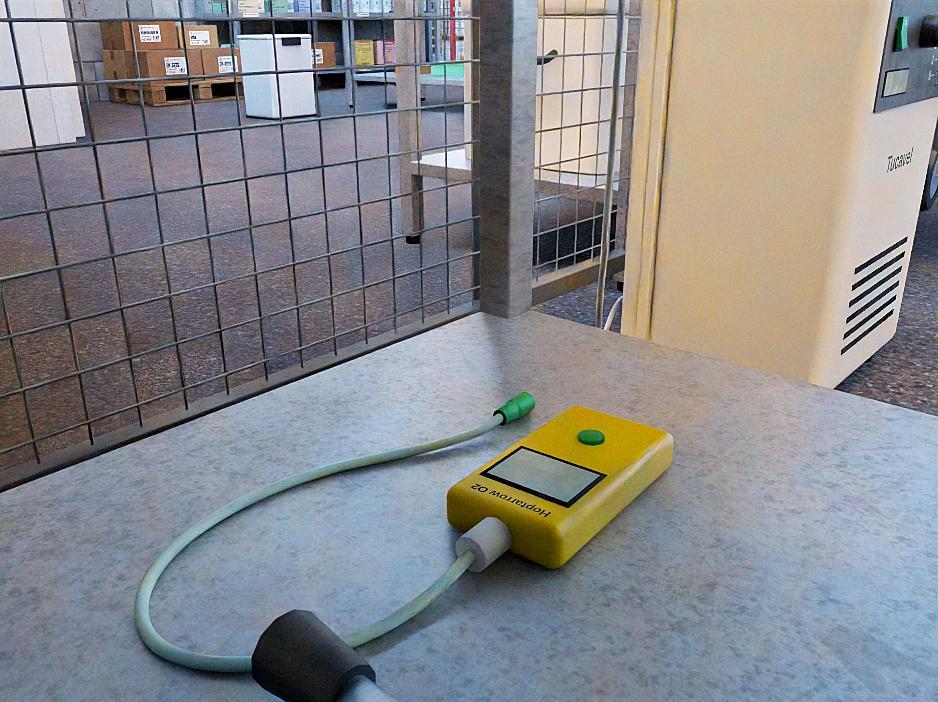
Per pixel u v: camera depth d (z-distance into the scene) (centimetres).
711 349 114.9
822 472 55.4
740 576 45.1
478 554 44.7
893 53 95.1
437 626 41.6
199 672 38.8
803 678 38.1
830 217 99.3
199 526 48.9
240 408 65.4
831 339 105.0
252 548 47.9
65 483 54.9
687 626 41.4
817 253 101.5
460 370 72.1
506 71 75.9
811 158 98.8
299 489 53.9
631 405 65.3
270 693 37.5
